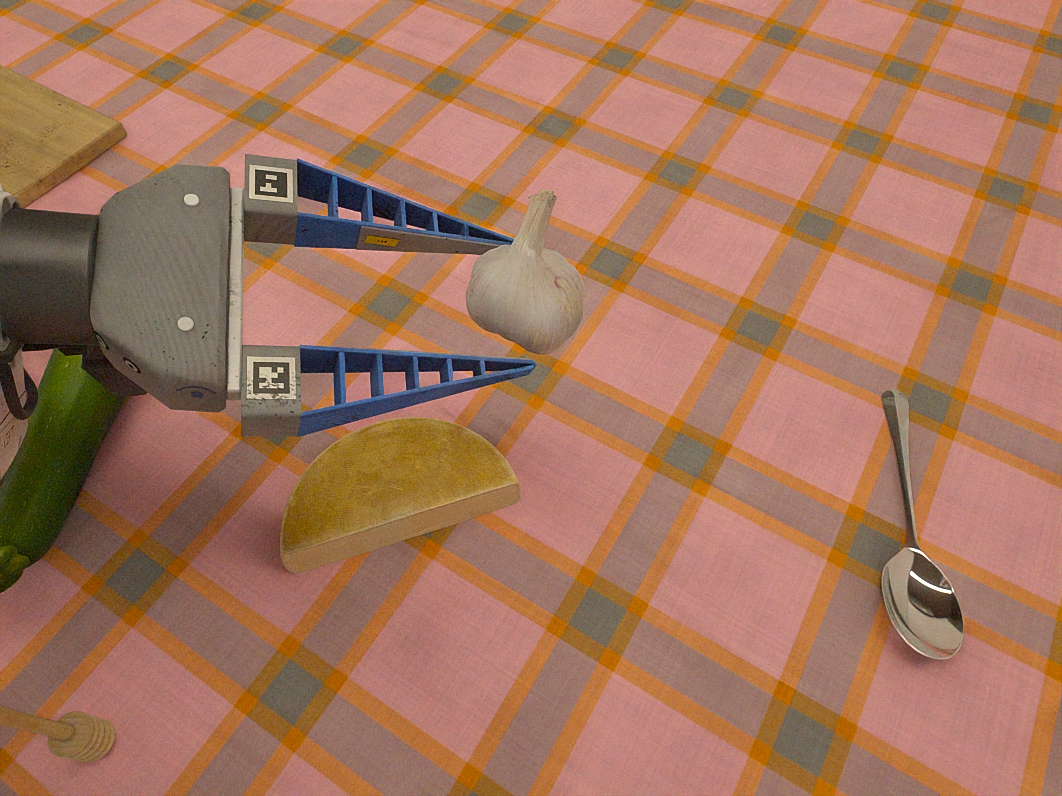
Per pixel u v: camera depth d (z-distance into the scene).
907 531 0.420
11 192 0.574
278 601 0.408
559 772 0.360
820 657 0.390
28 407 0.308
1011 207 0.578
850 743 0.367
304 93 0.667
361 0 0.753
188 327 0.273
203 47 0.709
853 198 0.585
